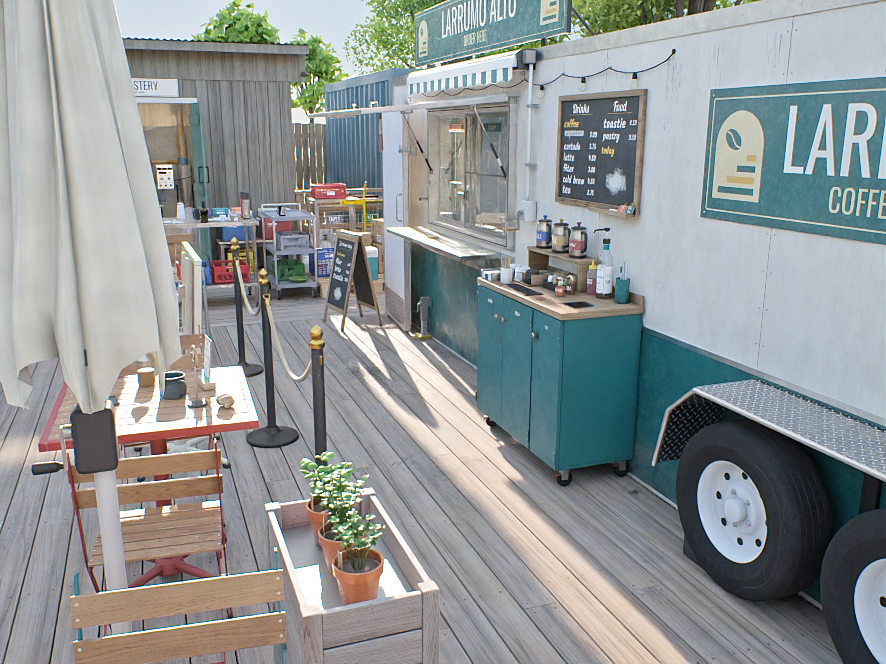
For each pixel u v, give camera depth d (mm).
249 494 3875
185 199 12337
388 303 7509
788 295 2956
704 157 3329
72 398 3000
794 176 2869
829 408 2807
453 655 2682
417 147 6736
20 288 1611
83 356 1685
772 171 2967
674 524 3575
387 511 3700
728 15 3116
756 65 3008
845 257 2700
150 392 3066
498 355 4384
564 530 3536
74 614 1604
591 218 4212
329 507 2147
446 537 3463
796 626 2837
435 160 6386
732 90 3128
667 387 3707
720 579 3045
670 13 13947
